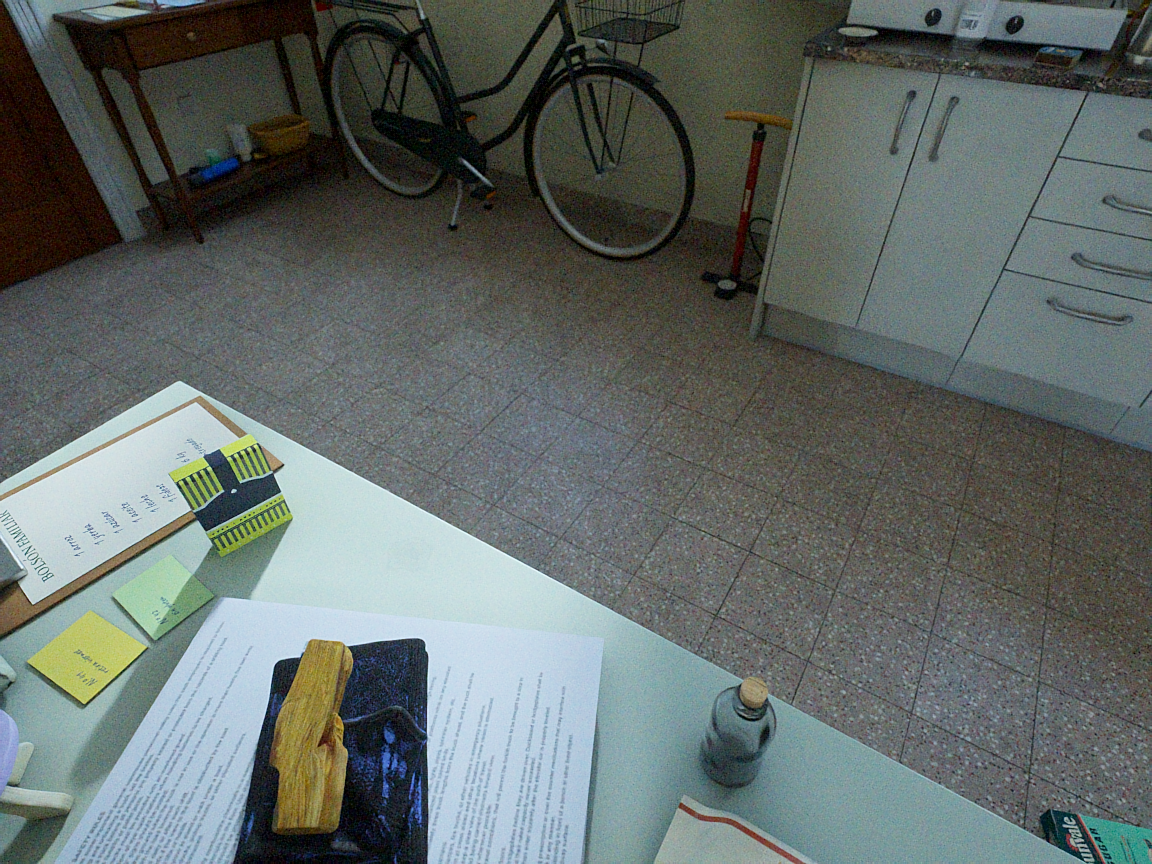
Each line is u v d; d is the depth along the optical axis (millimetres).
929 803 421
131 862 373
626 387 1995
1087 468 1729
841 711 1252
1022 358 1752
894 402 1935
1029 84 1422
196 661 463
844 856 400
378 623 485
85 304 2370
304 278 2503
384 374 2050
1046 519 1601
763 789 428
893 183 1675
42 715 467
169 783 404
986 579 1472
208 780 405
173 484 628
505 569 558
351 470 1738
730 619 1400
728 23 2183
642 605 1426
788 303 2024
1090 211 1493
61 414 1914
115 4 2399
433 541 580
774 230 1914
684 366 2073
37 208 2442
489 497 1664
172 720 432
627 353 2127
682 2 2221
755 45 2177
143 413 713
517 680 451
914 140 1596
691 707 468
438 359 2108
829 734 454
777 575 1483
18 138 2328
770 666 1320
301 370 2068
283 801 352
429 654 466
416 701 409
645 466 1743
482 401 1949
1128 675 1303
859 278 1862
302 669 398
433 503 1649
